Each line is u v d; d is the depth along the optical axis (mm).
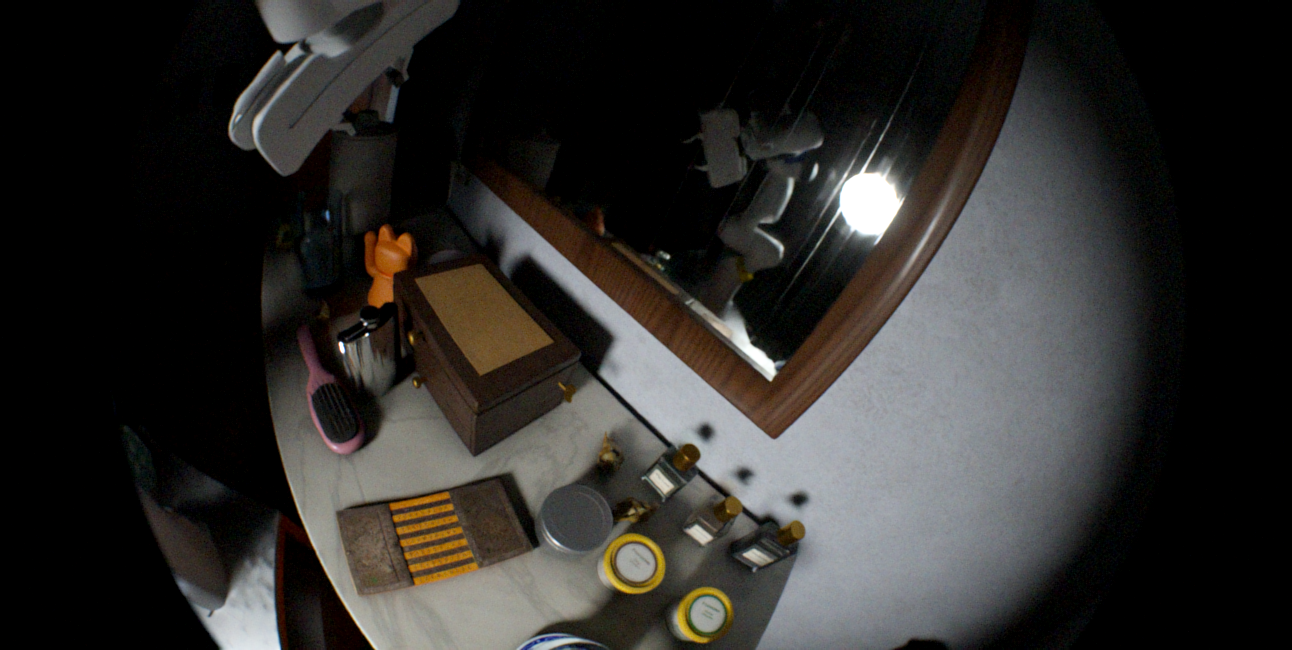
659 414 524
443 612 195
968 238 233
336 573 157
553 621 240
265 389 724
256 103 70
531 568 281
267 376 244
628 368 538
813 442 385
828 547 395
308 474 212
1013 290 207
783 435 409
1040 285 181
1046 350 182
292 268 380
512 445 395
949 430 274
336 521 199
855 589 373
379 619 149
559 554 293
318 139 145
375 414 322
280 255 377
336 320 378
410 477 292
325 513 196
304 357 294
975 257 232
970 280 240
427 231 658
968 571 242
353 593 153
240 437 515
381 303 411
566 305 588
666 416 517
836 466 371
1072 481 132
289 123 106
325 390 281
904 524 318
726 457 469
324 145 1210
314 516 184
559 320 609
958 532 263
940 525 282
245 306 841
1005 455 222
